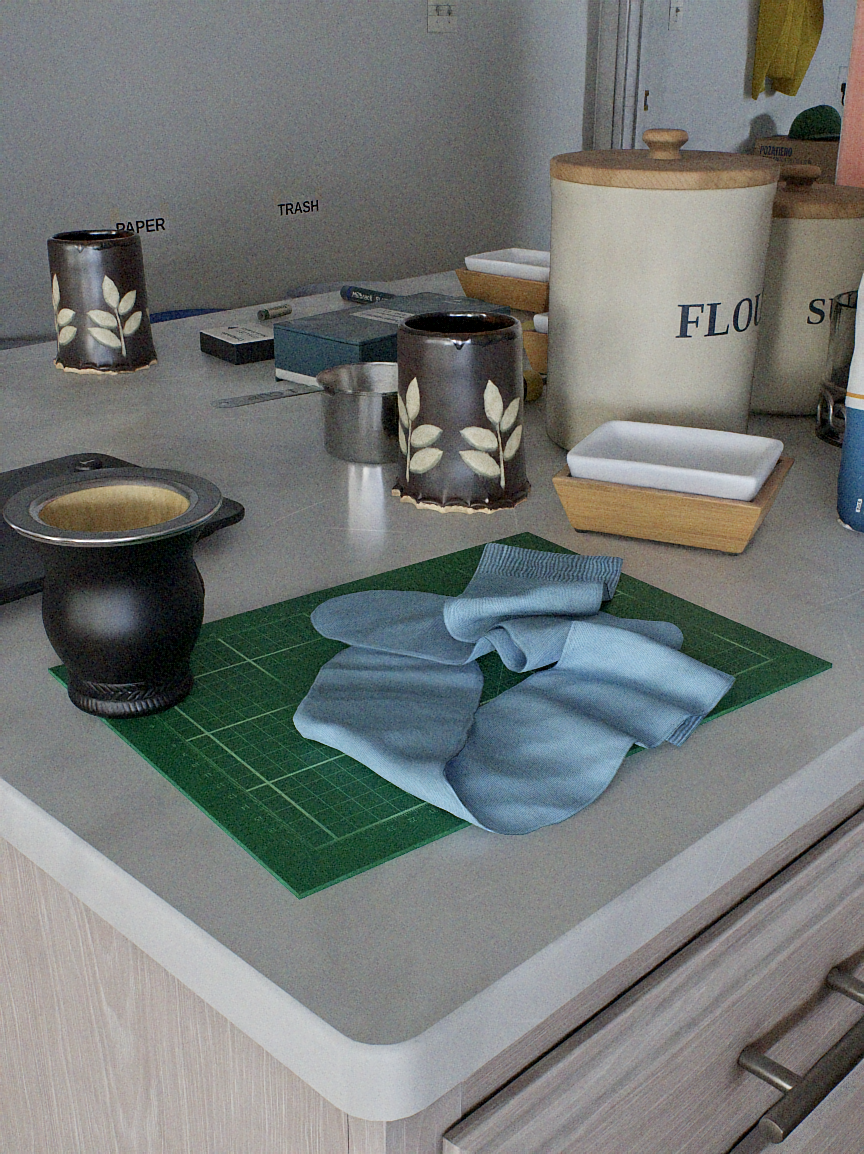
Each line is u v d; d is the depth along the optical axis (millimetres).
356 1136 464
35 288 3066
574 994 464
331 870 483
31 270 3047
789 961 606
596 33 4173
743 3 4668
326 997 424
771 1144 676
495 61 3898
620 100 4177
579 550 777
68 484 594
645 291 870
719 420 915
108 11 3004
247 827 508
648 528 779
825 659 647
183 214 3291
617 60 4145
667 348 883
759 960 592
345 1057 406
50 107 2970
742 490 748
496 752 555
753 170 852
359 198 3677
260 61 3326
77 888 513
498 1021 433
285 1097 493
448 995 425
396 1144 457
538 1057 510
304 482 887
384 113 3656
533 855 496
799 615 694
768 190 871
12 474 843
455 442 817
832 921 630
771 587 728
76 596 557
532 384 1059
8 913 641
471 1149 475
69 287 1122
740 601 710
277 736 572
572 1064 511
